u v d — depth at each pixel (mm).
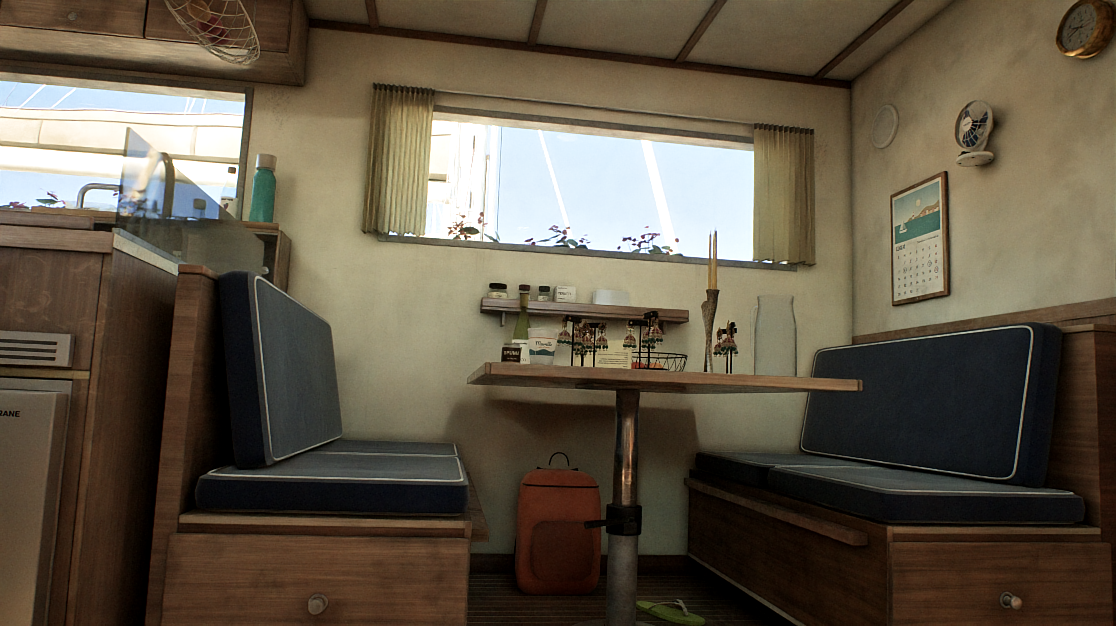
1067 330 1776
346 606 1368
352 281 2722
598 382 1828
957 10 2471
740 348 2934
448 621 1394
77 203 1489
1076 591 1611
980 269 2300
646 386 1952
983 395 1918
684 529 2821
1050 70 2060
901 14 2592
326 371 2356
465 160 5594
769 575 2111
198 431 1438
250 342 1479
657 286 2907
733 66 3054
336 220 2736
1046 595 1598
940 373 2110
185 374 1381
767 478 2180
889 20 2614
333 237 2728
